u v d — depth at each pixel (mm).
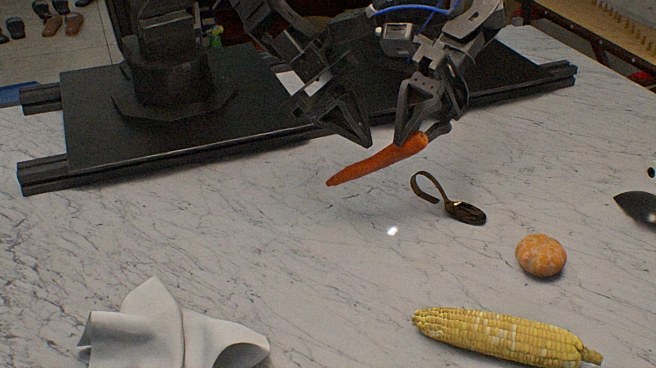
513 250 863
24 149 1102
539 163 1039
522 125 1143
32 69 3274
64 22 3832
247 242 886
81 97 1158
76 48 3495
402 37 854
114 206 960
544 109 1192
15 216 943
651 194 915
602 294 792
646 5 2185
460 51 824
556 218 919
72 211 952
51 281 827
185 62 1073
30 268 848
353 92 828
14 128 1164
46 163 993
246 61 1278
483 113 1182
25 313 780
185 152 1049
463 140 1103
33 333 753
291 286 812
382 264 844
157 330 688
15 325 764
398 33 858
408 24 854
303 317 768
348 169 873
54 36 3647
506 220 917
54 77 3190
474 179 1004
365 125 839
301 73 822
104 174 1010
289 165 1046
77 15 3754
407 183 998
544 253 796
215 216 936
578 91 1250
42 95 1192
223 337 692
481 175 1013
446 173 1020
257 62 1273
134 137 1036
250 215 937
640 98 1222
